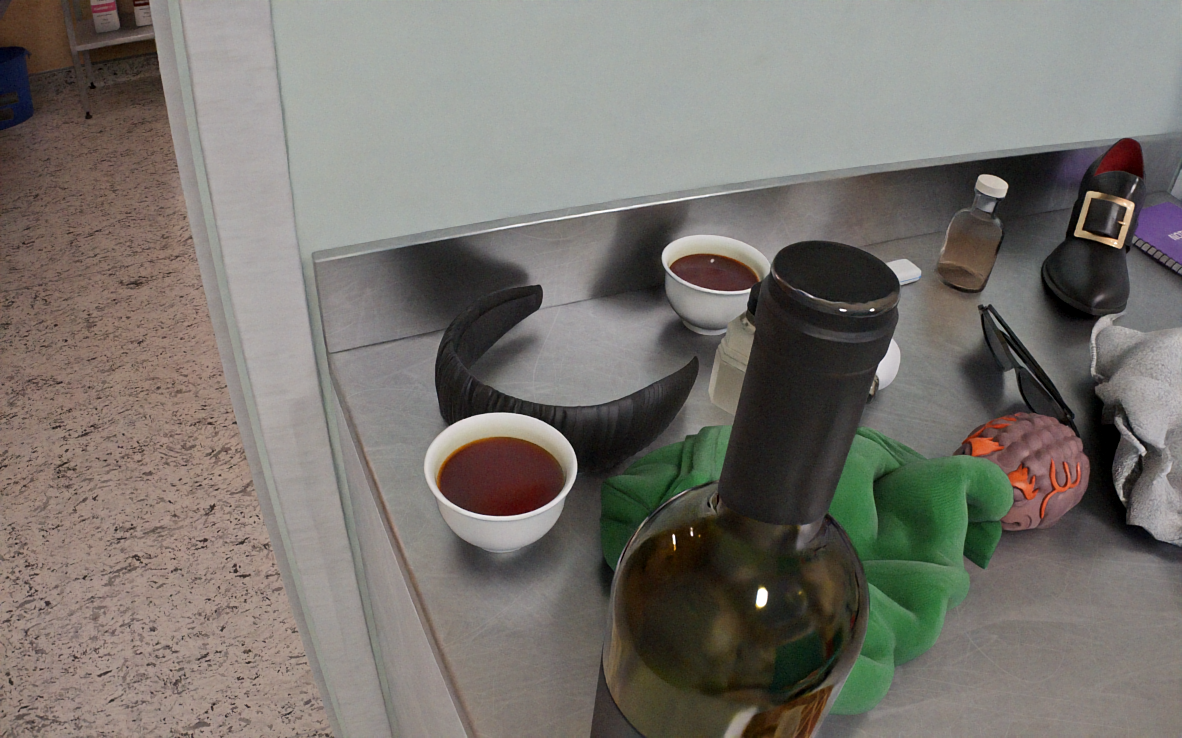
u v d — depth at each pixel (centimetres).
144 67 333.9
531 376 61.4
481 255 62.2
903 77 71.5
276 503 70.3
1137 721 41.8
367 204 57.7
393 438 55.4
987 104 78.1
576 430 51.1
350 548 75.6
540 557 48.9
